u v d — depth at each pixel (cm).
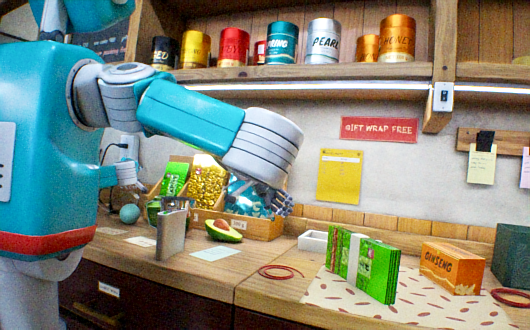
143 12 89.7
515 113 74.9
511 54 73.8
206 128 35.3
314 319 46.7
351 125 89.6
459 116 79.8
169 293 56.7
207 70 80.4
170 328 56.8
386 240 83.4
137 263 59.2
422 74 62.2
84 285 65.6
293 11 94.7
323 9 91.3
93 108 41.0
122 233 77.8
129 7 48.9
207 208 95.0
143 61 92.7
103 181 70.4
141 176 118.2
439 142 81.7
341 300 49.4
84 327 66.2
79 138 41.6
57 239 37.2
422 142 83.3
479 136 75.0
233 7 98.0
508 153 74.2
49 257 37.3
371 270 51.7
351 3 88.3
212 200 95.1
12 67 34.4
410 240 81.3
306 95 89.2
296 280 56.8
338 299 49.7
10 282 36.9
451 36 59.7
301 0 90.6
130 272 60.0
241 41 81.1
